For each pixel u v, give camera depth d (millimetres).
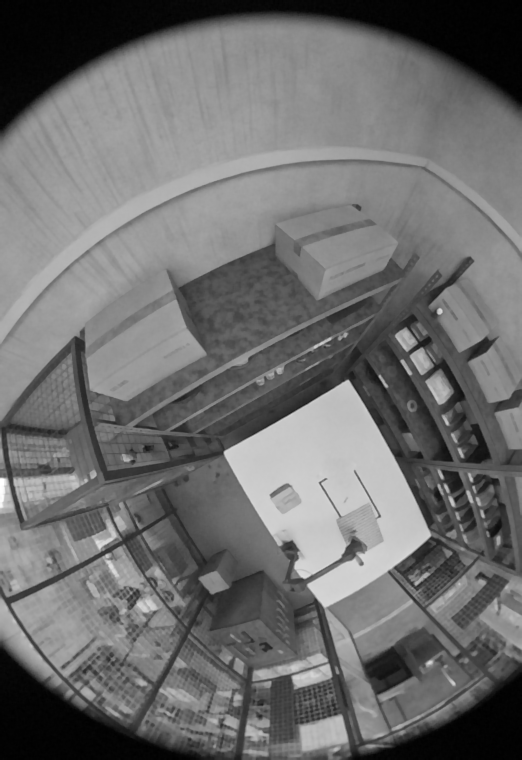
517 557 594
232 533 2256
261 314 845
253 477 1687
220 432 2445
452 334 936
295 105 303
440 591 1134
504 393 734
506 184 315
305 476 1682
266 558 2167
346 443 1740
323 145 495
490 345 802
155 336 591
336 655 968
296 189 690
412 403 1685
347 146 506
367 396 2341
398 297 1645
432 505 1796
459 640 1288
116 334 599
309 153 498
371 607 1880
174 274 825
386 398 2094
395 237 1268
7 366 488
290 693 613
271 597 1681
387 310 1879
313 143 479
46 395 822
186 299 876
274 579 2084
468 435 1184
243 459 1724
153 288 639
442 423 1245
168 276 652
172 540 2042
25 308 399
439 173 590
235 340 819
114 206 401
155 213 518
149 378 720
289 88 233
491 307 857
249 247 914
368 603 1907
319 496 1638
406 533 1507
